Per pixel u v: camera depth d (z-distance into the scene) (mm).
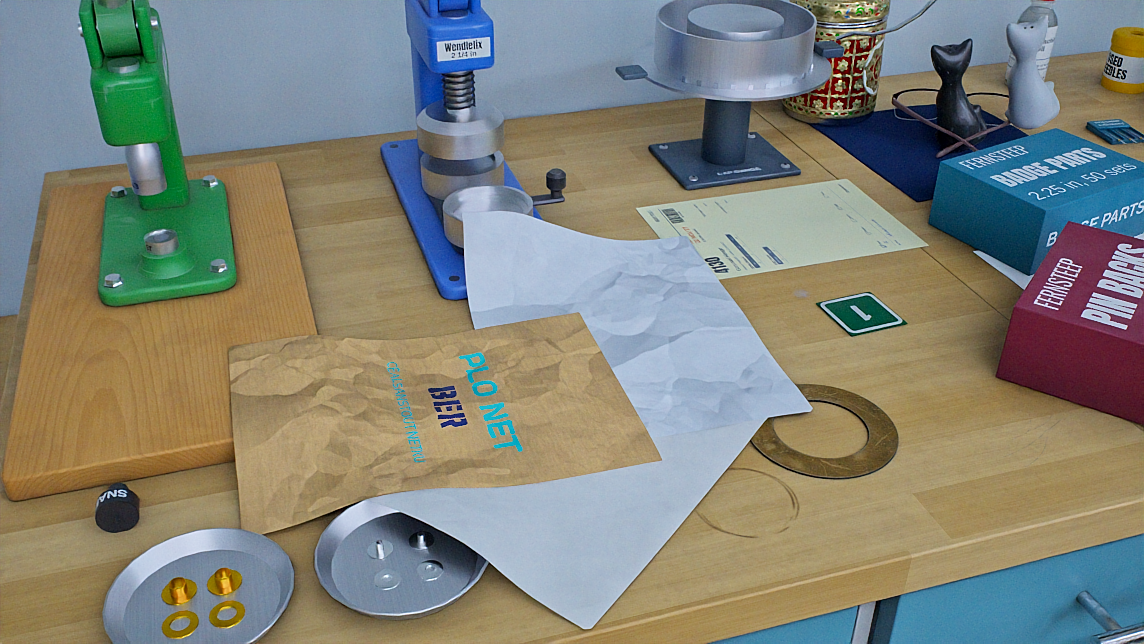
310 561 628
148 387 738
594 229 969
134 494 649
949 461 705
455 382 769
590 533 646
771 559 631
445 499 650
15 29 1010
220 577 612
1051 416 746
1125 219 939
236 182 1004
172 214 924
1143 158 1103
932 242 953
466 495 659
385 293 876
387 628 587
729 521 657
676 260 921
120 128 767
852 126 1165
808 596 624
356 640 580
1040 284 773
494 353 799
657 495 674
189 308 822
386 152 1077
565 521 654
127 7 765
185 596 600
